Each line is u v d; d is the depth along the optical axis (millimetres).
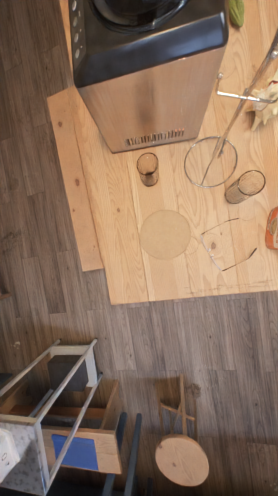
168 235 529
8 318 1644
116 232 577
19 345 1638
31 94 1416
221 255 511
